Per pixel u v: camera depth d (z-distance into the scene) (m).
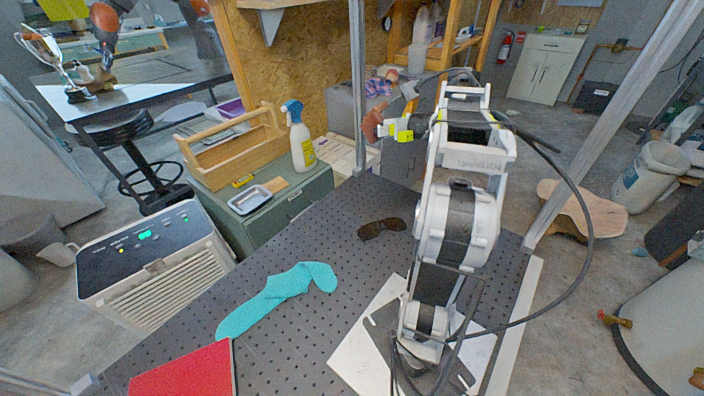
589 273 1.511
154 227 0.953
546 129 2.802
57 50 1.364
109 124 1.525
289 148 1.091
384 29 1.651
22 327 1.392
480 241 0.233
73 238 1.860
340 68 1.513
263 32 1.080
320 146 1.490
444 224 0.244
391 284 0.633
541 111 3.137
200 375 0.485
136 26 3.369
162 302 0.898
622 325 1.185
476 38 2.001
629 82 0.424
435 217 0.246
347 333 0.561
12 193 1.650
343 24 1.399
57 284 1.582
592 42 2.893
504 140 0.244
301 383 0.496
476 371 0.493
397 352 0.434
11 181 1.627
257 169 1.003
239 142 1.059
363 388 0.479
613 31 2.753
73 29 2.991
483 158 0.222
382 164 1.507
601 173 2.202
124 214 2.030
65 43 2.755
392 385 0.348
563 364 1.177
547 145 0.309
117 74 1.900
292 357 0.530
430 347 0.449
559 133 2.729
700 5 0.345
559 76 3.001
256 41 1.076
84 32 3.022
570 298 1.404
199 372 0.489
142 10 3.521
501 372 0.501
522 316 0.578
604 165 2.284
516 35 3.278
